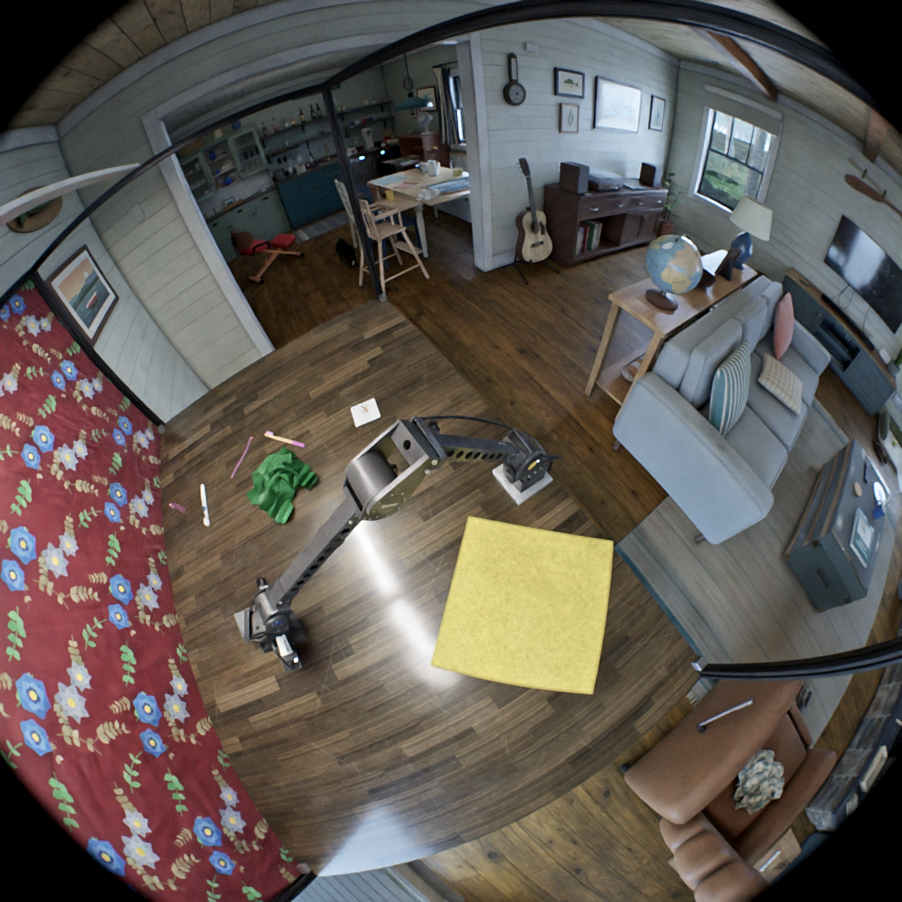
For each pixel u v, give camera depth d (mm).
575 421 1997
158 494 991
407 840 410
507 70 1453
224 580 822
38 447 420
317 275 3394
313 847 371
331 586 805
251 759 525
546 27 1119
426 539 856
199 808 281
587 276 2879
